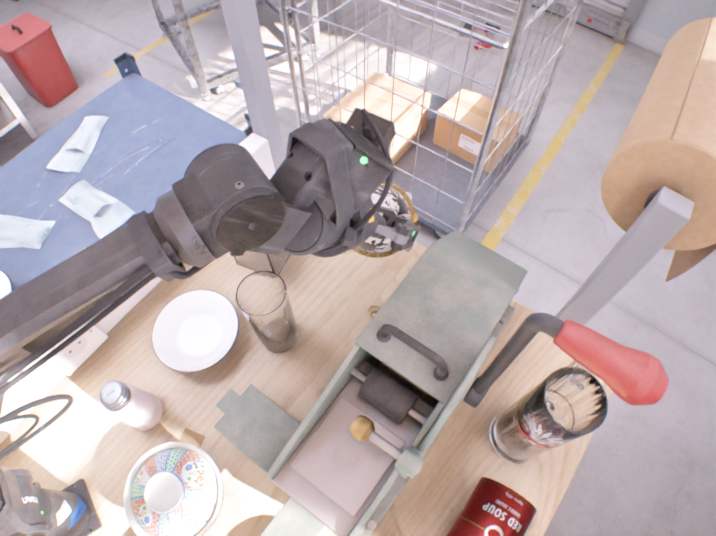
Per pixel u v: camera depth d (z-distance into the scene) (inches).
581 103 93.50
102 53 104.53
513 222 75.99
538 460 23.45
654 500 52.50
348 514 18.10
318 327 27.62
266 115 28.89
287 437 21.66
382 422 20.17
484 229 75.15
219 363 26.33
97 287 10.26
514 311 28.23
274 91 94.31
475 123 69.03
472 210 67.16
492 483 20.46
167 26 102.17
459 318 19.75
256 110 28.33
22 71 83.60
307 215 12.73
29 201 30.52
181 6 74.04
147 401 23.03
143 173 31.79
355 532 17.24
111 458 23.23
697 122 17.32
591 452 56.13
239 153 11.70
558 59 62.02
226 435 21.65
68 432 23.86
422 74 97.64
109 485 22.46
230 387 25.58
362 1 115.39
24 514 16.41
